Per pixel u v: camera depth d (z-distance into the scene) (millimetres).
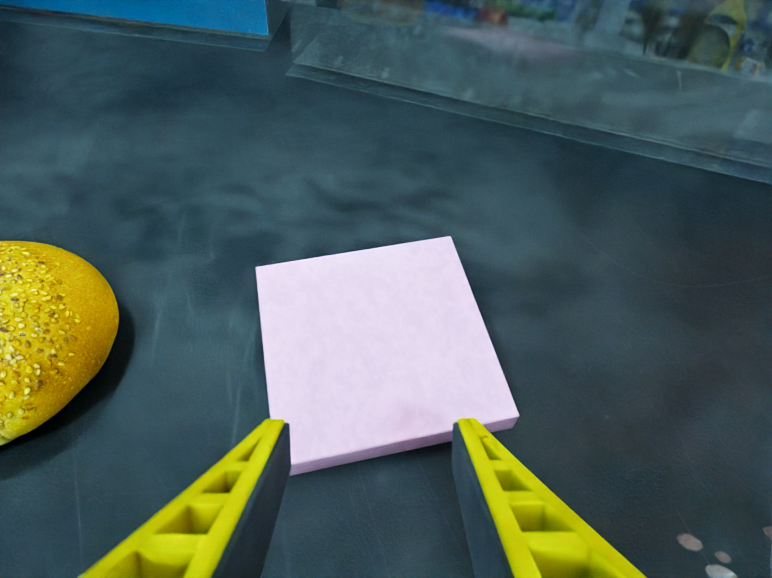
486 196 237
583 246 221
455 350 180
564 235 224
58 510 158
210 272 210
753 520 159
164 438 171
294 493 162
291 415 165
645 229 227
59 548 152
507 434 174
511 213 231
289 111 270
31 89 277
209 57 297
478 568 82
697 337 196
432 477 165
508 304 203
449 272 199
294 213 229
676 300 206
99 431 172
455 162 250
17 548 152
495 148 256
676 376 187
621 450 171
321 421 164
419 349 180
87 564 150
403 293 193
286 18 323
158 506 159
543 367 188
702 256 219
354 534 155
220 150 252
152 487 162
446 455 169
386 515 159
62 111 267
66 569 149
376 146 256
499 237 223
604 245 221
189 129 261
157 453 168
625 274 213
